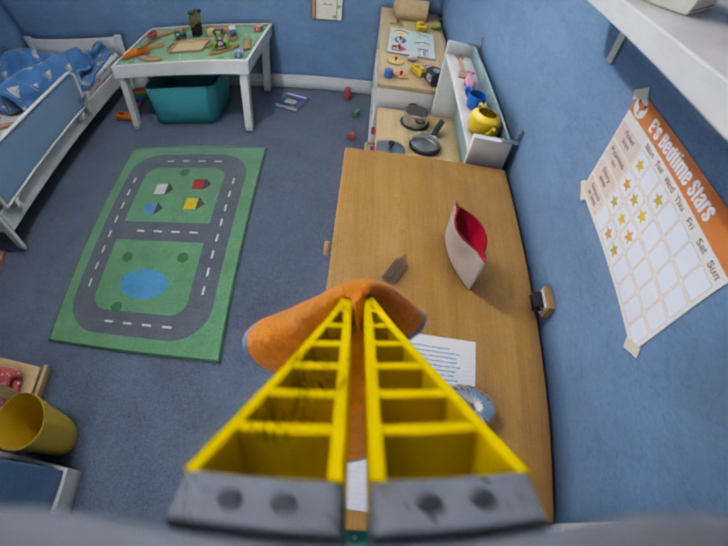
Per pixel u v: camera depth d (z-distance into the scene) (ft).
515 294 2.411
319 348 0.409
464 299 2.361
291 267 5.452
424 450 0.274
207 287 5.152
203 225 5.709
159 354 4.580
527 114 2.740
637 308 1.437
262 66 7.543
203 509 0.194
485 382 2.082
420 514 0.196
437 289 2.385
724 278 0.984
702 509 0.963
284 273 5.390
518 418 1.977
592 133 1.852
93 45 6.499
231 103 7.498
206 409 4.303
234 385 4.497
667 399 1.174
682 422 1.081
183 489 0.207
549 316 2.263
